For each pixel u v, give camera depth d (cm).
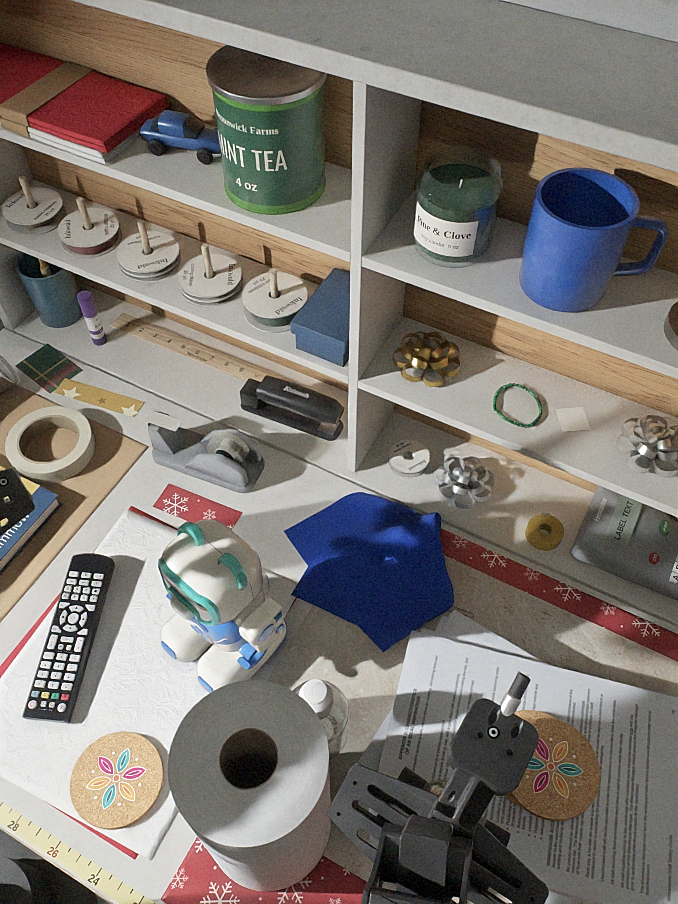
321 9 63.7
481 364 91.7
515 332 89.5
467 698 81.9
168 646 86.7
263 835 57.6
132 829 79.1
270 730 62.1
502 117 57.0
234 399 112.5
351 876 76.8
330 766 82.5
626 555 92.7
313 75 71.5
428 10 63.6
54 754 83.4
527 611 92.9
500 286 73.2
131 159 84.9
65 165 106.8
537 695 82.1
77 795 80.4
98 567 93.9
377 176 71.3
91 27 87.0
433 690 82.4
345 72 60.5
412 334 92.7
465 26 62.1
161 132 83.7
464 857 47.1
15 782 81.8
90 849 78.1
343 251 76.2
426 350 89.5
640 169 68.7
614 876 72.2
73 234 102.4
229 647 82.2
